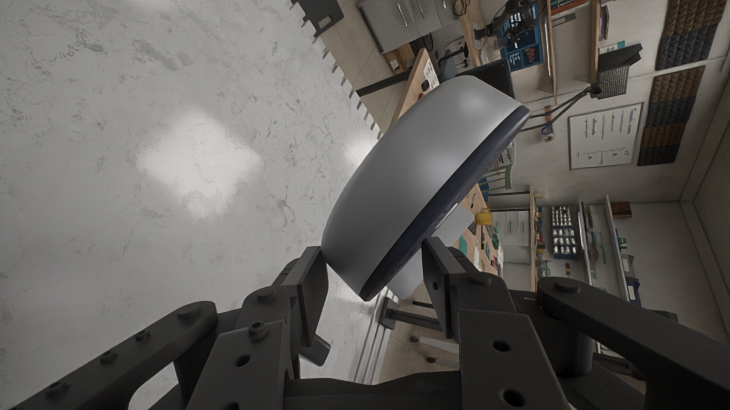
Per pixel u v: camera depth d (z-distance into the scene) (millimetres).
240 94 360
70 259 224
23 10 211
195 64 316
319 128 478
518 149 3461
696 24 1973
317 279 99
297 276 85
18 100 206
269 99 397
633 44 2215
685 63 2171
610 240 3433
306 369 418
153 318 267
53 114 221
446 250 94
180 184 295
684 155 2819
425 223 74
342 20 1917
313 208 454
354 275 94
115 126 253
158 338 58
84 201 233
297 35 450
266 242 377
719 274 2685
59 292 217
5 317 194
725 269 2607
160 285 274
